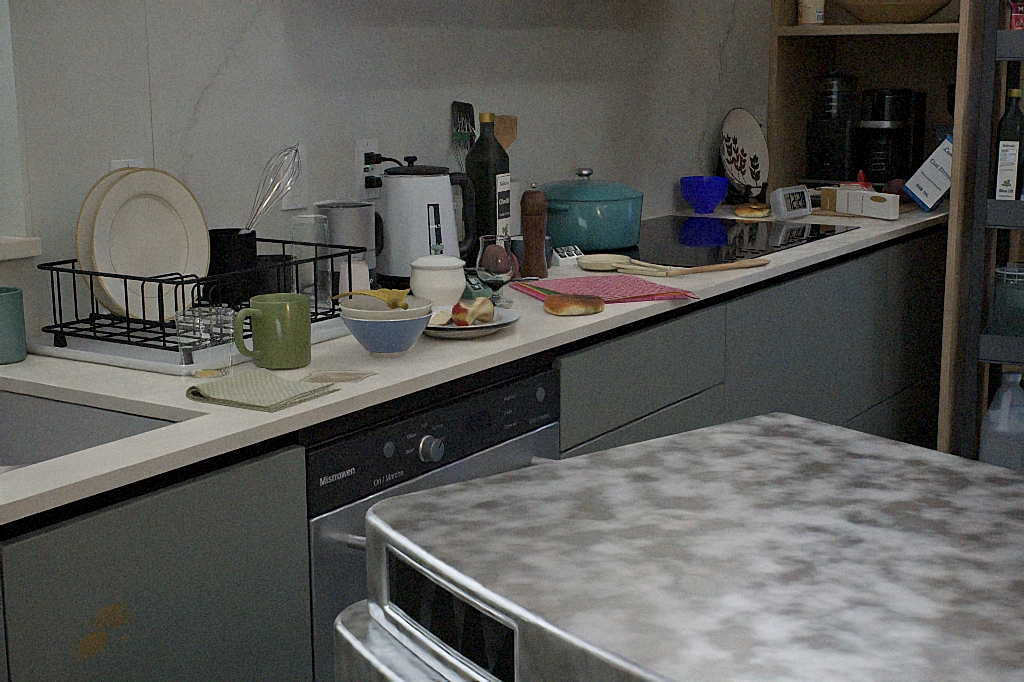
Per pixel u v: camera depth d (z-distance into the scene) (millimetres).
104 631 1576
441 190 2638
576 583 1063
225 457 1775
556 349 2392
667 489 1287
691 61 3941
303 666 1859
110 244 2136
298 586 1835
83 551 1540
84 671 1559
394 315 2052
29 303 2219
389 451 1958
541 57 3326
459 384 2105
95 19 2268
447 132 3057
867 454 1393
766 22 4312
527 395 2238
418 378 1980
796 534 1166
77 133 2262
